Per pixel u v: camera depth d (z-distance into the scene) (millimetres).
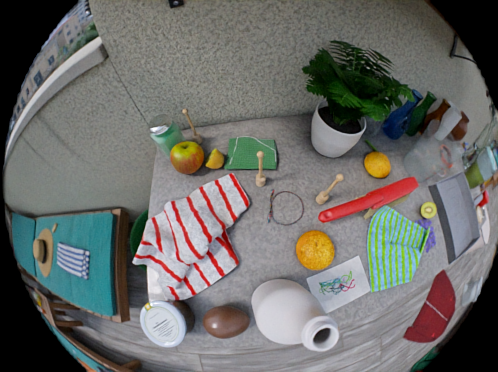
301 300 170
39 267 579
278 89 403
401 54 292
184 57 294
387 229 323
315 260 286
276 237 339
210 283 295
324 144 371
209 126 469
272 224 350
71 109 297
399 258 289
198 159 369
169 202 353
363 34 265
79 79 242
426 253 295
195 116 443
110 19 164
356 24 246
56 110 270
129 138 458
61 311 670
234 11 228
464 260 838
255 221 354
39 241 601
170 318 218
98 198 756
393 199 302
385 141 440
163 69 306
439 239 304
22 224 617
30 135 265
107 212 815
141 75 302
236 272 311
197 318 271
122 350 700
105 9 137
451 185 366
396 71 344
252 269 313
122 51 238
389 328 761
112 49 224
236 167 395
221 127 466
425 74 330
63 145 386
